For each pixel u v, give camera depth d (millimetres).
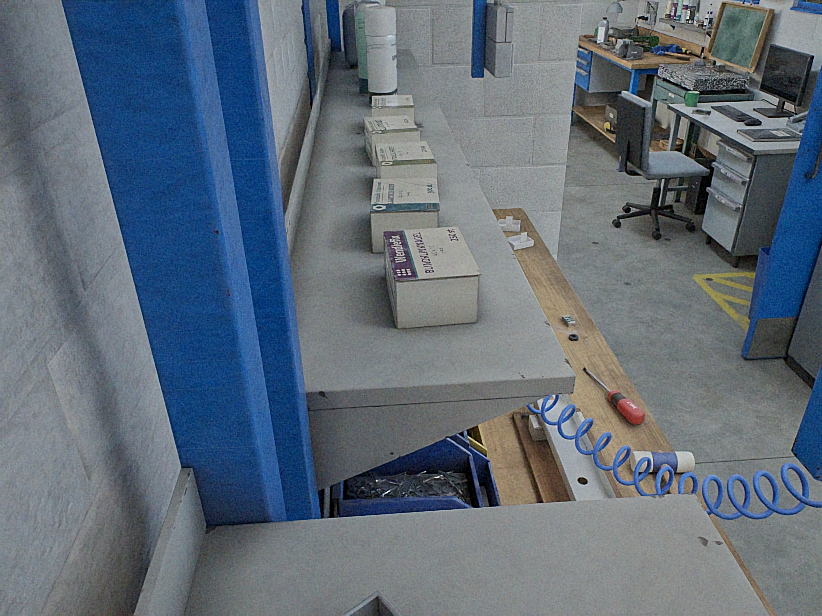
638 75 5324
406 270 608
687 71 4908
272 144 417
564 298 1900
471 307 615
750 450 2631
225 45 365
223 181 268
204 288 272
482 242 787
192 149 244
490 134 2592
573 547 320
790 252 2889
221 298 275
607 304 3686
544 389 552
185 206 254
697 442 2678
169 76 231
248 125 387
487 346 588
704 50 5414
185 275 269
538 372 552
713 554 315
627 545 321
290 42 1295
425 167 894
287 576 309
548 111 2564
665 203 5031
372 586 303
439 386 542
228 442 313
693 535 325
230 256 274
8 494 236
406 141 1047
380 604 276
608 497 1167
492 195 2718
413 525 334
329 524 336
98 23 221
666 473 1243
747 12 4722
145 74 230
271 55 1019
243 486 328
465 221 846
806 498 825
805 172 2706
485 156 2634
